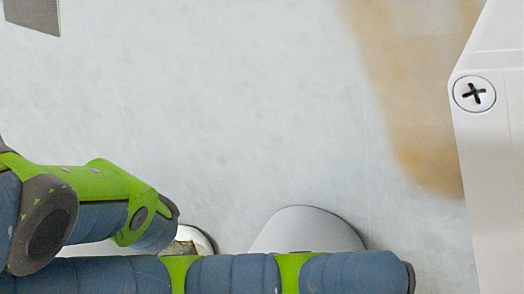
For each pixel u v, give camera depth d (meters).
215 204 0.341
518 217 0.219
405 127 0.285
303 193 0.319
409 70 0.272
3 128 0.368
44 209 0.164
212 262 0.205
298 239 0.305
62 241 0.176
